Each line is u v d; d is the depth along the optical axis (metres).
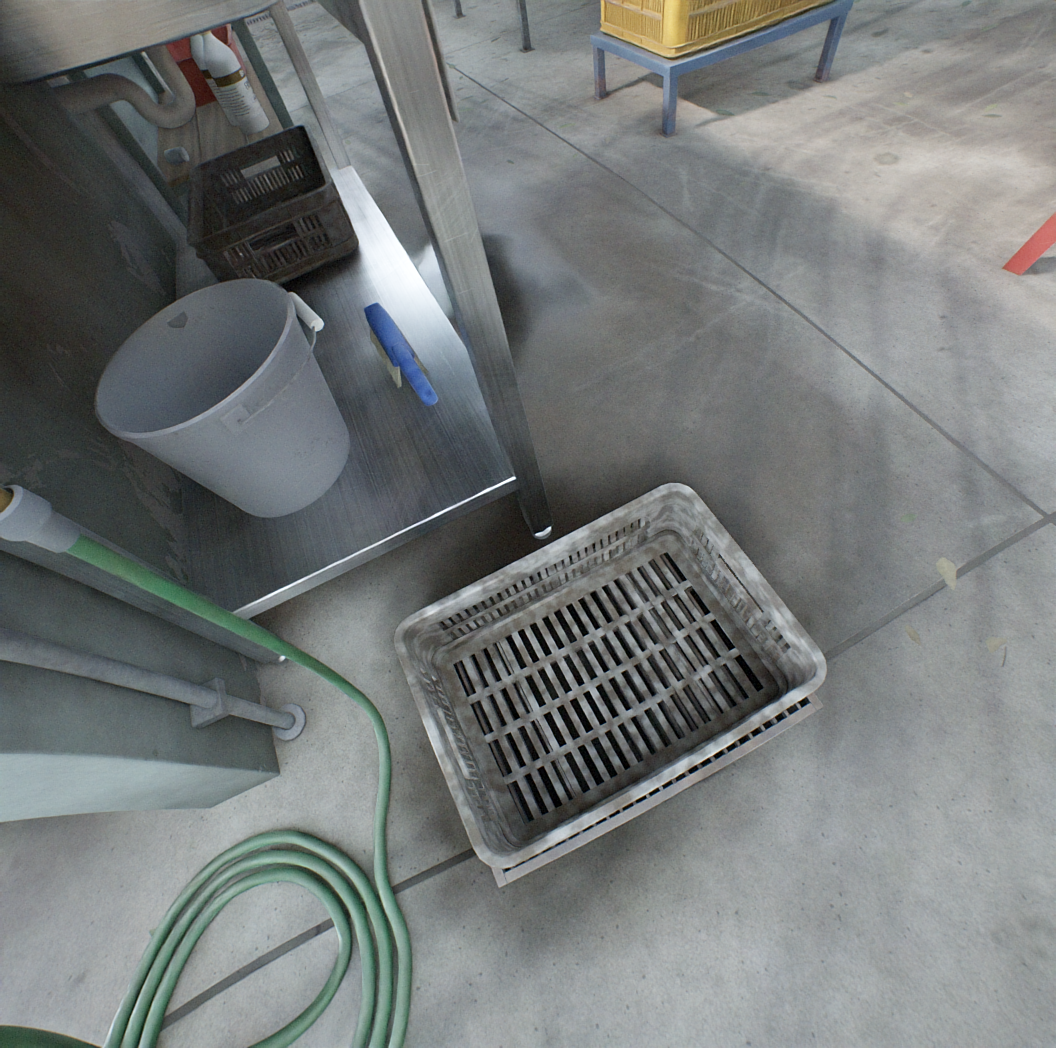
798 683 0.591
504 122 1.770
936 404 0.875
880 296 1.036
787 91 1.596
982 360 0.909
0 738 0.389
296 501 0.706
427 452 0.742
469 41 2.385
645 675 0.708
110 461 0.677
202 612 0.462
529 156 1.590
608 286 1.176
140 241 1.112
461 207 0.390
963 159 1.251
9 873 0.707
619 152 1.519
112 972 0.625
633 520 0.702
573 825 0.494
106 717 0.483
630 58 1.495
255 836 0.669
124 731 0.495
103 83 0.816
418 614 0.645
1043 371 0.876
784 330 1.024
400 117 0.324
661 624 0.742
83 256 0.842
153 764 0.516
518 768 0.654
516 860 0.485
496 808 0.627
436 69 0.311
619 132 1.595
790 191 1.285
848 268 1.096
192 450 0.551
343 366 0.872
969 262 1.050
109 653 0.524
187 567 0.704
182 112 0.879
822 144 1.389
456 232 0.405
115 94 0.829
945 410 0.866
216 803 0.700
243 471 0.610
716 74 1.745
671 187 1.369
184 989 0.603
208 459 0.572
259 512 0.710
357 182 1.257
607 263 1.223
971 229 1.105
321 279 1.033
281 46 2.958
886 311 1.011
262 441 0.592
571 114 1.724
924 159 1.278
